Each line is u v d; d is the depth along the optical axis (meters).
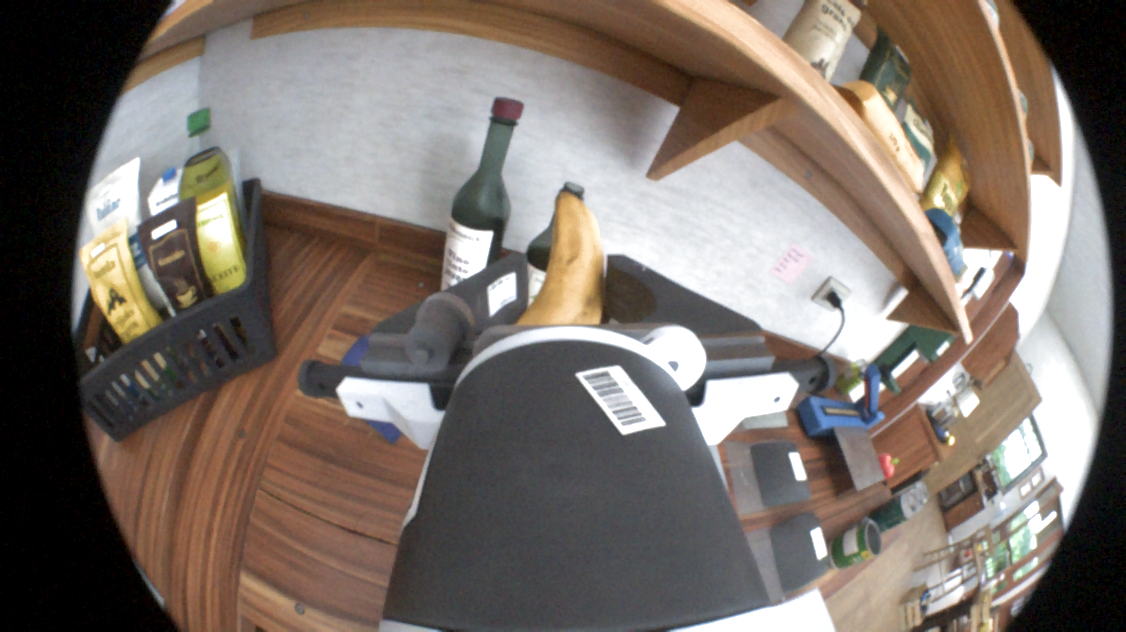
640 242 0.490
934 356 0.591
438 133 0.350
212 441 0.144
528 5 0.203
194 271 0.129
